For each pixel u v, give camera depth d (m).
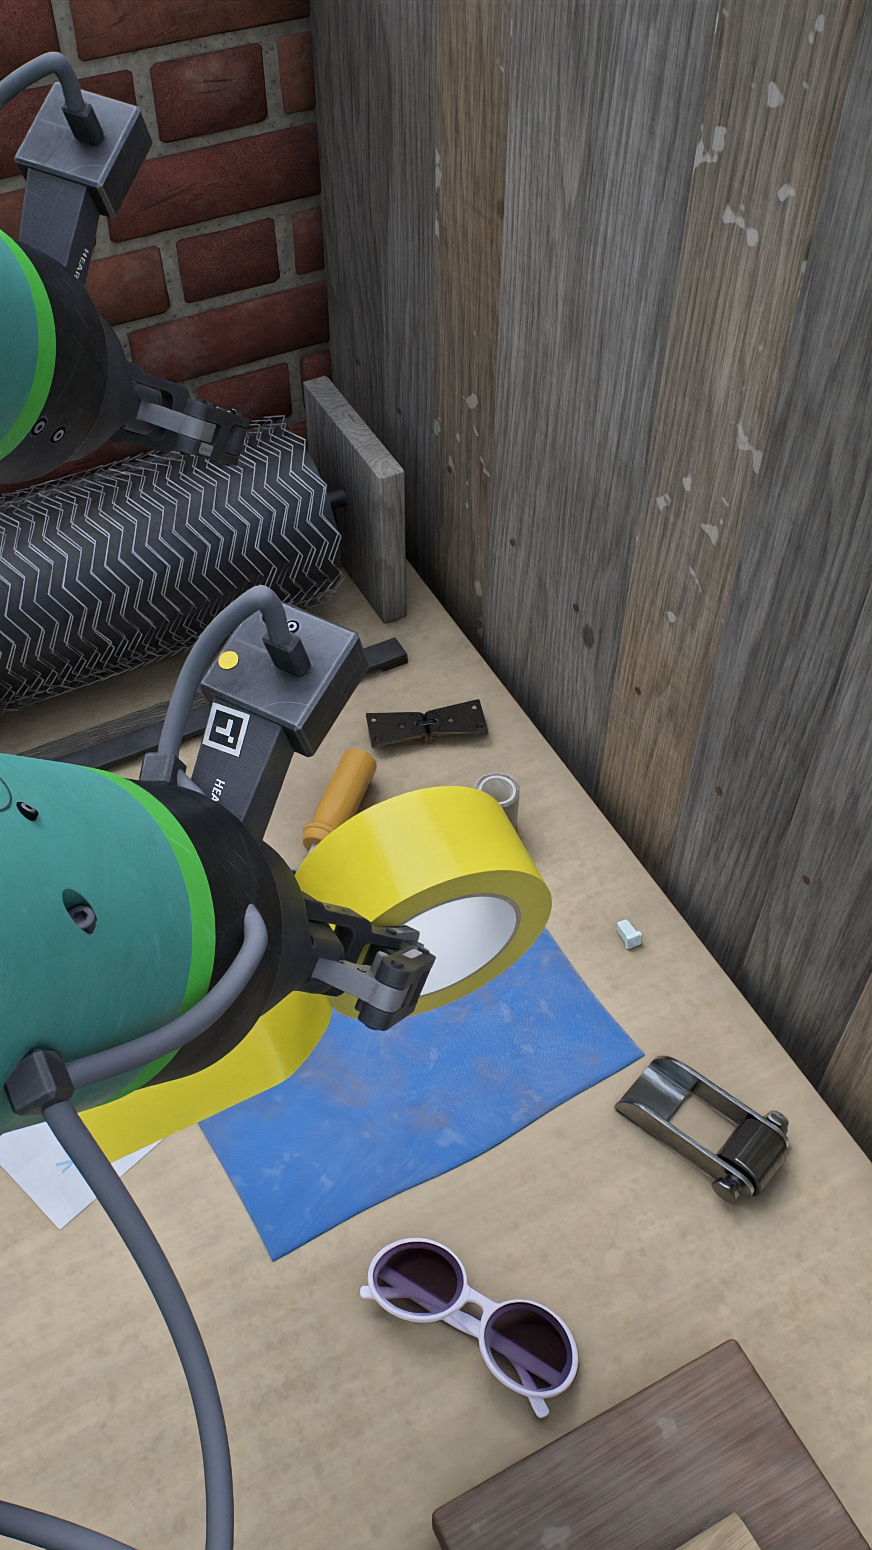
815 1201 0.922
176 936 0.374
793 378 0.738
